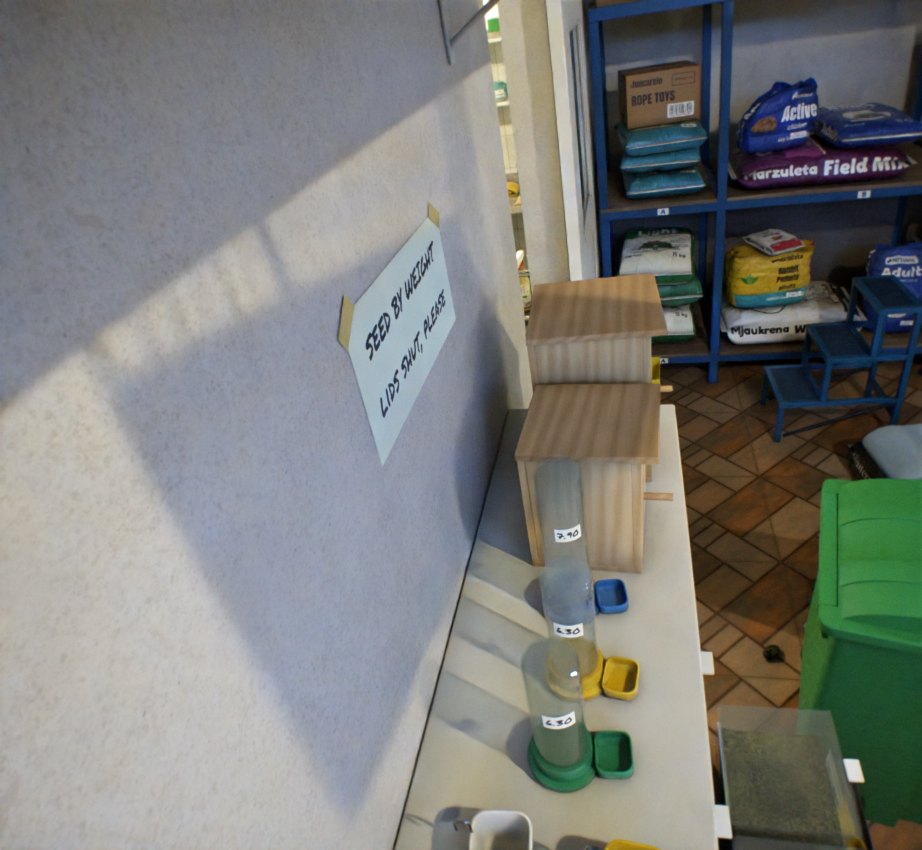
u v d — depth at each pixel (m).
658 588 0.641
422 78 0.598
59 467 0.209
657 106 2.871
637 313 0.690
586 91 2.329
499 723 0.551
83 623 0.216
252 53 0.323
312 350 0.383
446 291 0.657
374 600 0.464
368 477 0.459
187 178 0.274
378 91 0.490
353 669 0.426
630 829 0.462
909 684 1.292
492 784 0.508
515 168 4.043
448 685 0.591
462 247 0.729
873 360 2.626
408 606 0.533
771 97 2.735
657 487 0.763
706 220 3.643
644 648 0.587
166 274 0.261
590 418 0.630
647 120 2.909
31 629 0.196
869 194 2.734
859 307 3.456
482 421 0.806
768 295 3.197
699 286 3.297
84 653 0.216
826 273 3.661
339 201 0.421
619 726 0.529
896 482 1.509
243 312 0.314
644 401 0.638
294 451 0.360
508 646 0.615
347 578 0.422
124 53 0.238
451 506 0.663
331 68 0.412
